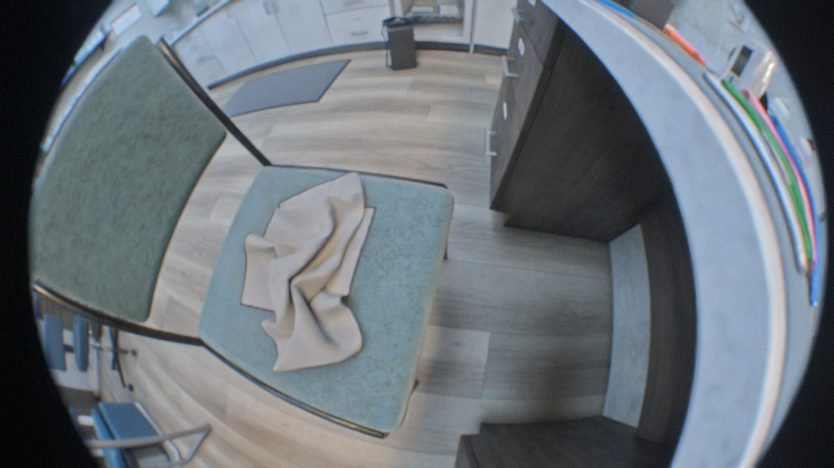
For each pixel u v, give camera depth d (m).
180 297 0.757
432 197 0.367
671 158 0.054
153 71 0.112
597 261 0.784
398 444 0.580
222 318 0.298
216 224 0.897
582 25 0.098
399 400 0.265
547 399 0.616
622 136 0.355
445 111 1.088
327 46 1.340
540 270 0.782
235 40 1.087
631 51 0.061
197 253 0.843
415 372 0.292
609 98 0.291
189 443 0.460
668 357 0.348
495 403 0.626
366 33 1.226
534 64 0.325
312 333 0.252
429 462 0.552
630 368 0.528
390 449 0.572
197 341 0.301
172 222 0.233
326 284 0.317
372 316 0.303
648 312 0.522
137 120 0.124
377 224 0.352
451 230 0.846
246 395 0.618
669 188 0.426
